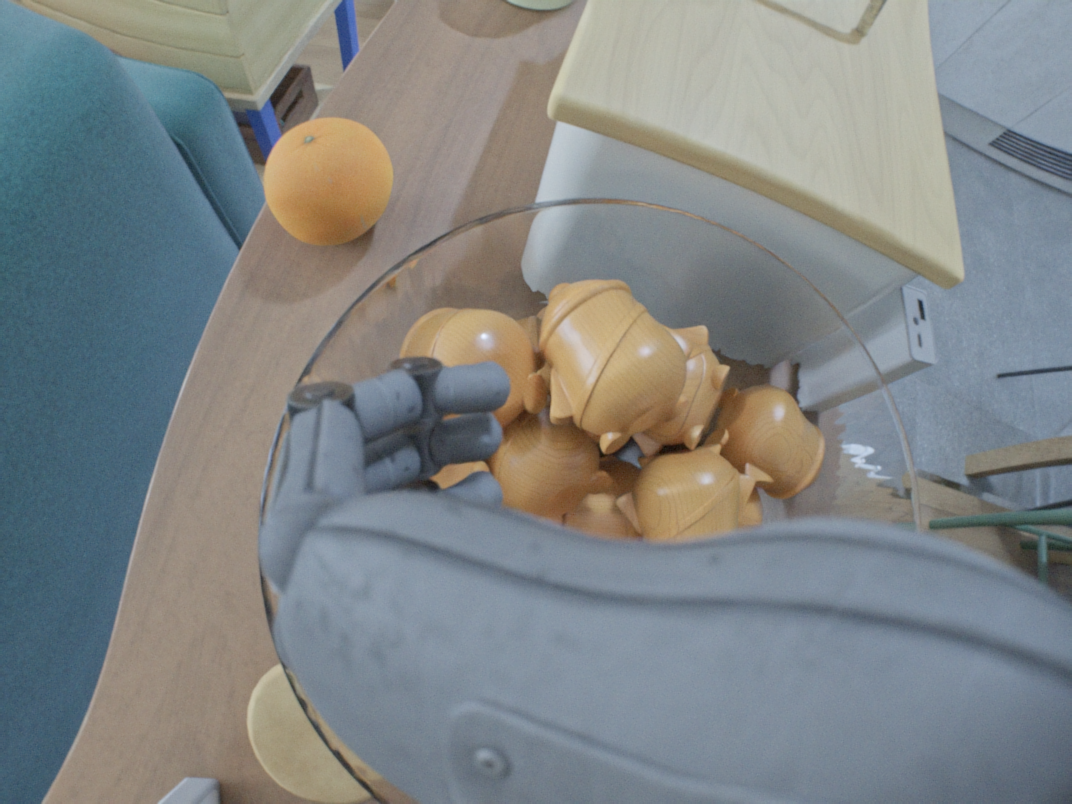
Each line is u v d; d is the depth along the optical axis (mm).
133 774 232
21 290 386
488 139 358
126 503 642
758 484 240
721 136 182
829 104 201
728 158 182
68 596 534
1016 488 1296
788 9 217
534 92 375
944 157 209
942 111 1563
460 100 364
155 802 231
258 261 314
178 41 609
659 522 211
